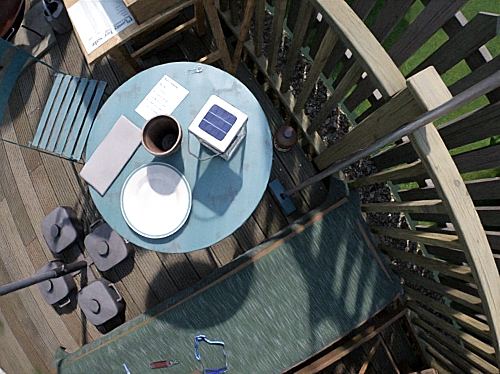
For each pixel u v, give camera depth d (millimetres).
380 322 1199
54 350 1437
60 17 1374
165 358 1153
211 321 1162
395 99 588
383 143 633
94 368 1134
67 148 1025
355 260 1171
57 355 1256
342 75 1296
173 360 1153
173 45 1525
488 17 444
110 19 788
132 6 690
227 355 1156
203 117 633
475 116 667
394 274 1256
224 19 1417
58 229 1345
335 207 1188
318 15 1201
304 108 1507
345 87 804
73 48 1522
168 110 784
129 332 1157
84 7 791
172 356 1154
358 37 604
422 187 1205
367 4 822
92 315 1348
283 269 1167
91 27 786
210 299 1152
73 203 1480
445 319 1458
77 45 1523
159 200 769
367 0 808
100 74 1514
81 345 1441
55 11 1320
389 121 662
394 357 1449
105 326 1449
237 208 775
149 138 714
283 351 1151
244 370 1148
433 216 1203
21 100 1507
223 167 779
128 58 1267
